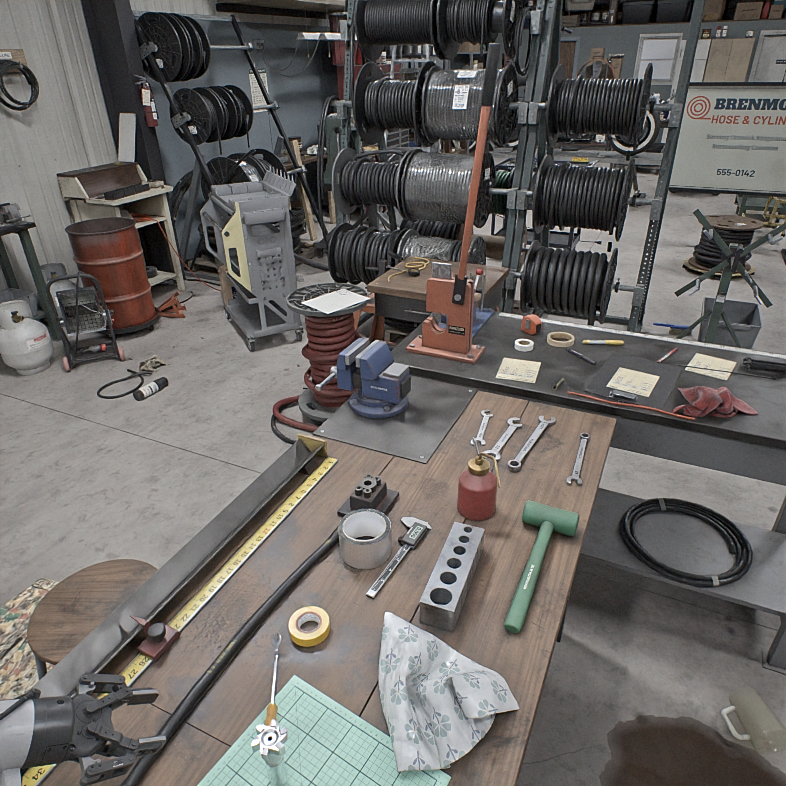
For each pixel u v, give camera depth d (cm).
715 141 560.7
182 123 485.4
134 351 424.4
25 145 435.3
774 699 188.6
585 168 318.8
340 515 134.1
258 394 366.5
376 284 314.5
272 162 539.3
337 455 154.8
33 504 279.4
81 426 338.4
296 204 732.9
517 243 355.5
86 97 471.0
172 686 98.6
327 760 87.5
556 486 141.9
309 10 687.2
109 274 416.9
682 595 225.2
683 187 589.5
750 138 548.1
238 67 614.0
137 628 105.5
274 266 398.9
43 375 394.7
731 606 220.3
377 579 116.8
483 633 106.4
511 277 355.3
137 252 427.4
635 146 306.1
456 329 203.3
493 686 93.3
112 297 424.7
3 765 67.5
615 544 221.6
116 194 446.4
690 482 283.7
